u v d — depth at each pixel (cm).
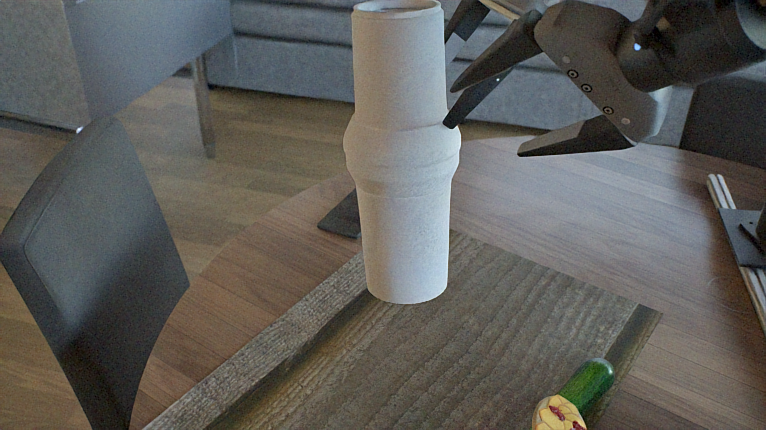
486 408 82.8
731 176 124.0
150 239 124.5
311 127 299.8
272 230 111.0
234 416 81.8
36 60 202.0
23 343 198.4
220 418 81.5
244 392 84.6
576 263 104.6
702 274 102.7
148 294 120.8
